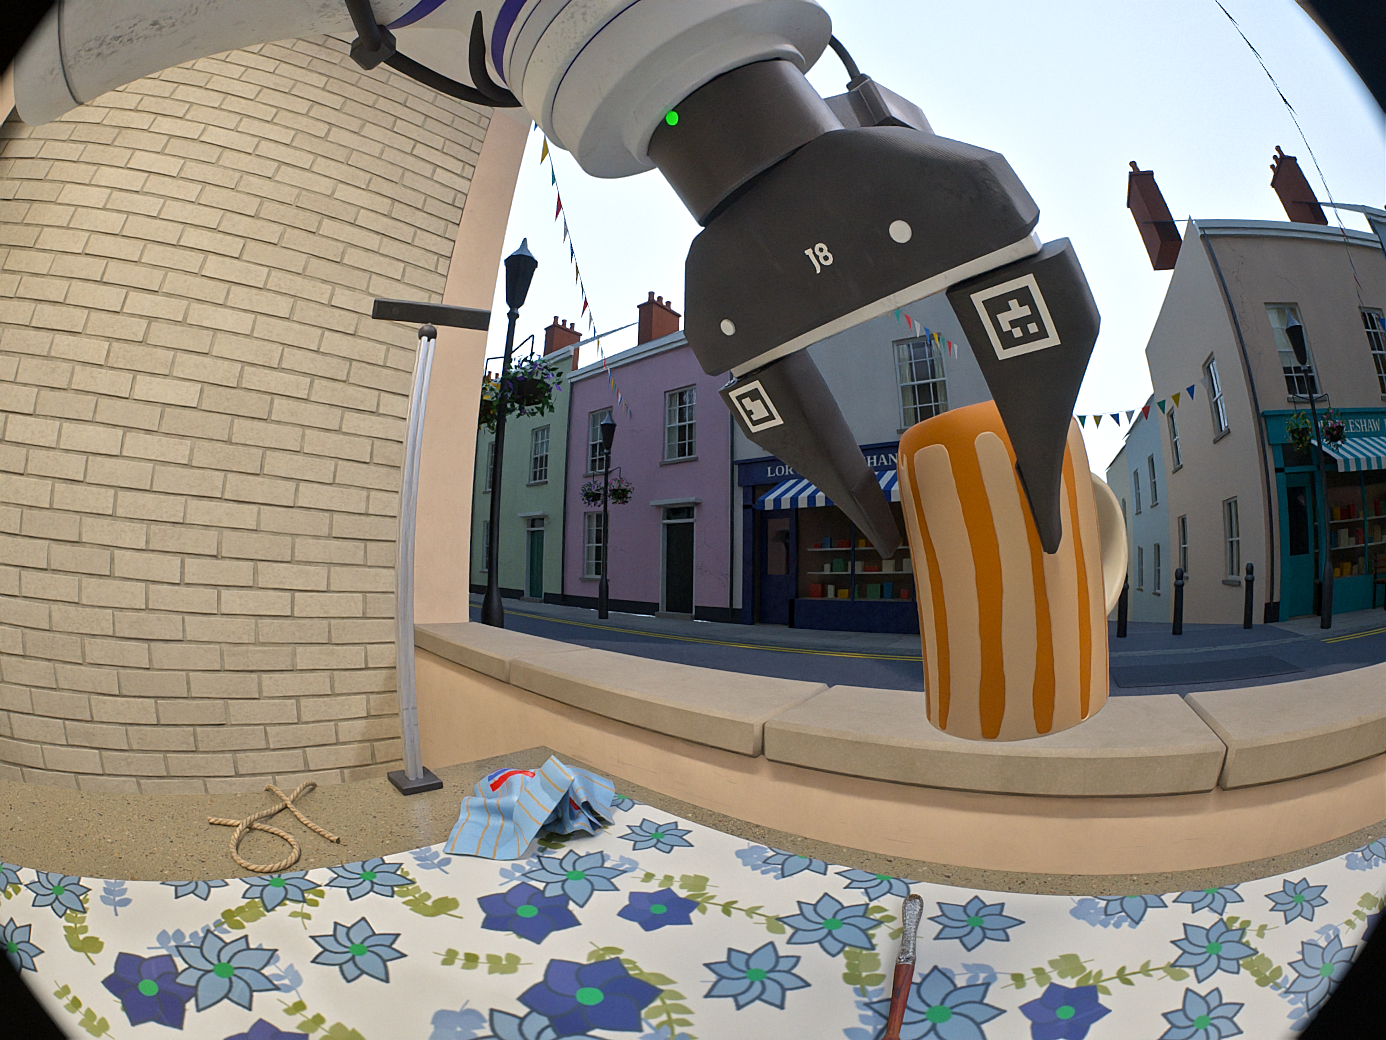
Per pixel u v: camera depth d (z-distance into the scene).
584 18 0.082
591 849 0.456
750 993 0.244
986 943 0.248
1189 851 0.271
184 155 0.695
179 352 0.835
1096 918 0.222
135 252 0.655
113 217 0.555
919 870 0.382
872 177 0.098
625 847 0.465
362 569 1.290
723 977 0.263
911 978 0.226
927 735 0.522
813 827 0.592
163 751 0.721
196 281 0.843
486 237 1.633
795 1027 0.204
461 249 1.553
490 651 1.068
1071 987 0.161
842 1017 0.207
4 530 0.371
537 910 0.337
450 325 0.626
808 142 0.106
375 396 1.335
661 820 0.533
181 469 0.862
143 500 0.768
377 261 1.309
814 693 0.783
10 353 0.344
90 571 0.621
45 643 0.465
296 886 0.273
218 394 0.943
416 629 1.332
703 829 0.511
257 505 1.047
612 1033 0.202
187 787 0.750
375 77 1.165
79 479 0.598
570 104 0.105
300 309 1.124
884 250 0.109
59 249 0.417
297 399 1.141
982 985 0.202
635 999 0.238
